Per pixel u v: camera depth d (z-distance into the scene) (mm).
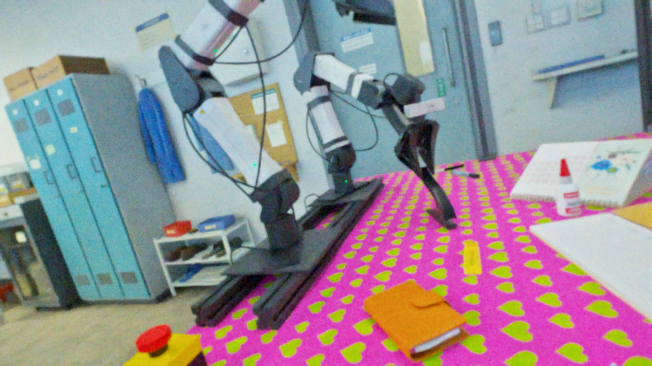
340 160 993
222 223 2411
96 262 2687
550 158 786
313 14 2229
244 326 526
